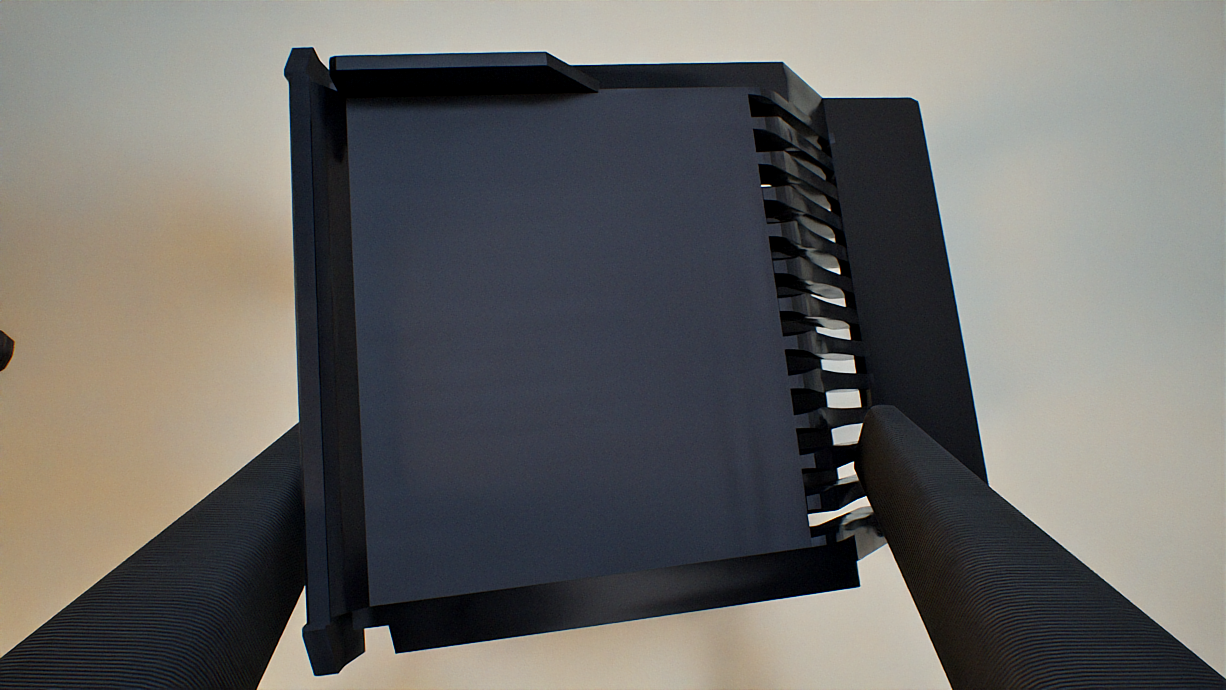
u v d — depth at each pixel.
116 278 0.224
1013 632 0.063
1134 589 0.209
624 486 0.088
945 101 0.248
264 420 0.214
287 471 0.082
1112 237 0.237
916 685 0.201
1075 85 0.251
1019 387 0.223
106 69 0.242
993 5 0.259
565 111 0.095
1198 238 0.238
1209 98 0.252
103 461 0.210
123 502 0.207
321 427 0.080
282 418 0.215
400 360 0.086
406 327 0.087
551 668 0.200
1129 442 0.220
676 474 0.089
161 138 0.236
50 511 0.206
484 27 0.250
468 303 0.088
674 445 0.089
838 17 0.255
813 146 0.112
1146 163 0.244
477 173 0.091
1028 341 0.227
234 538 0.072
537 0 0.254
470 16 0.251
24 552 0.203
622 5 0.254
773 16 0.255
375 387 0.085
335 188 0.087
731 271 0.095
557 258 0.091
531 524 0.085
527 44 0.249
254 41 0.247
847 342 0.108
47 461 0.210
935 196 0.121
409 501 0.083
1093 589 0.066
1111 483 0.217
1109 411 0.222
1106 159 0.244
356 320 0.086
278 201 0.232
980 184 0.241
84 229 0.228
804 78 0.249
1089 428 0.221
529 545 0.085
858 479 0.103
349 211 0.088
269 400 0.216
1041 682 0.059
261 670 0.072
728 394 0.092
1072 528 0.213
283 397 0.216
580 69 0.102
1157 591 0.209
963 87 0.250
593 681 0.199
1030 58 0.254
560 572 0.085
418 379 0.086
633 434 0.089
